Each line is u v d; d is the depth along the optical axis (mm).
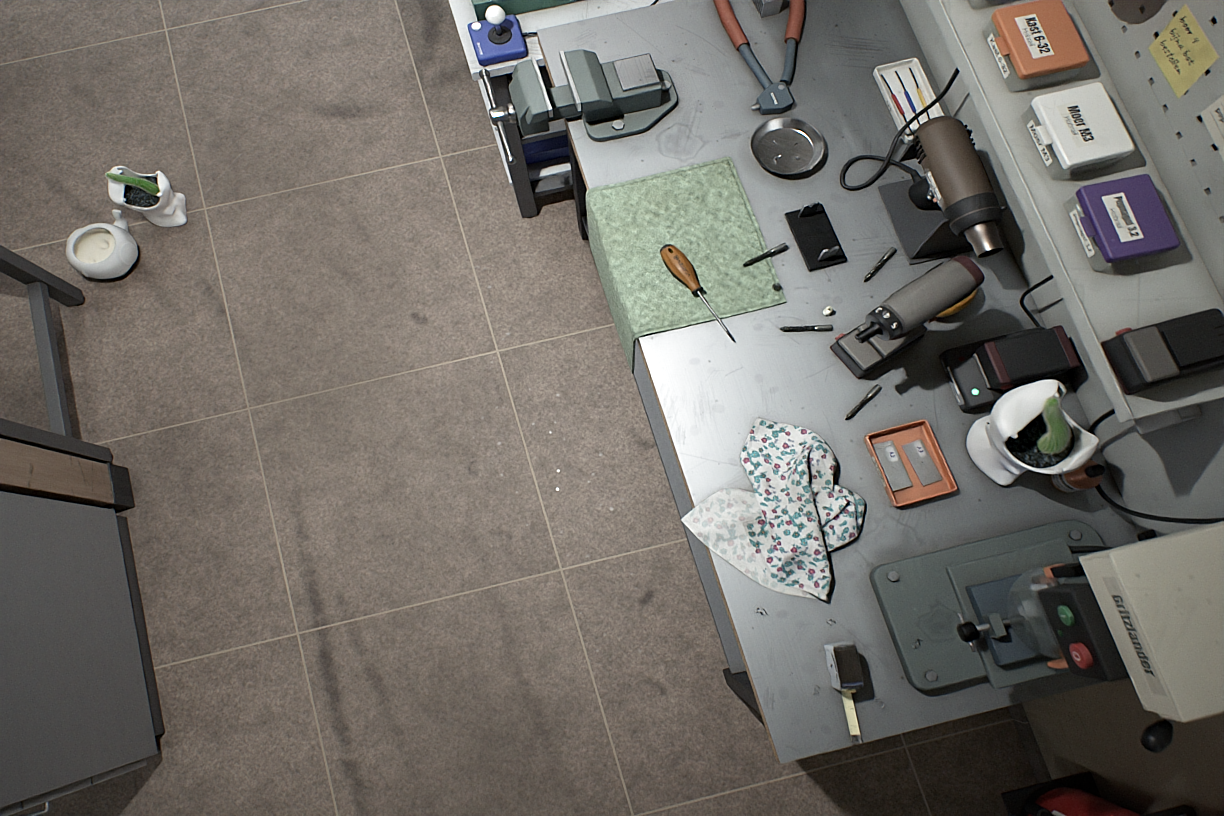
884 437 1389
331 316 2354
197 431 2285
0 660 1627
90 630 1924
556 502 2231
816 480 1358
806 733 1290
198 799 2077
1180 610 787
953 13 1142
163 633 2167
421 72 2524
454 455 2263
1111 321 1042
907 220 1473
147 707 2050
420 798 2072
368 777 2084
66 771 1712
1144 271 1056
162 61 2542
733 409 1405
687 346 1430
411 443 2271
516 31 1673
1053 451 1244
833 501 1334
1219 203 1009
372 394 2303
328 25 2564
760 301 1442
